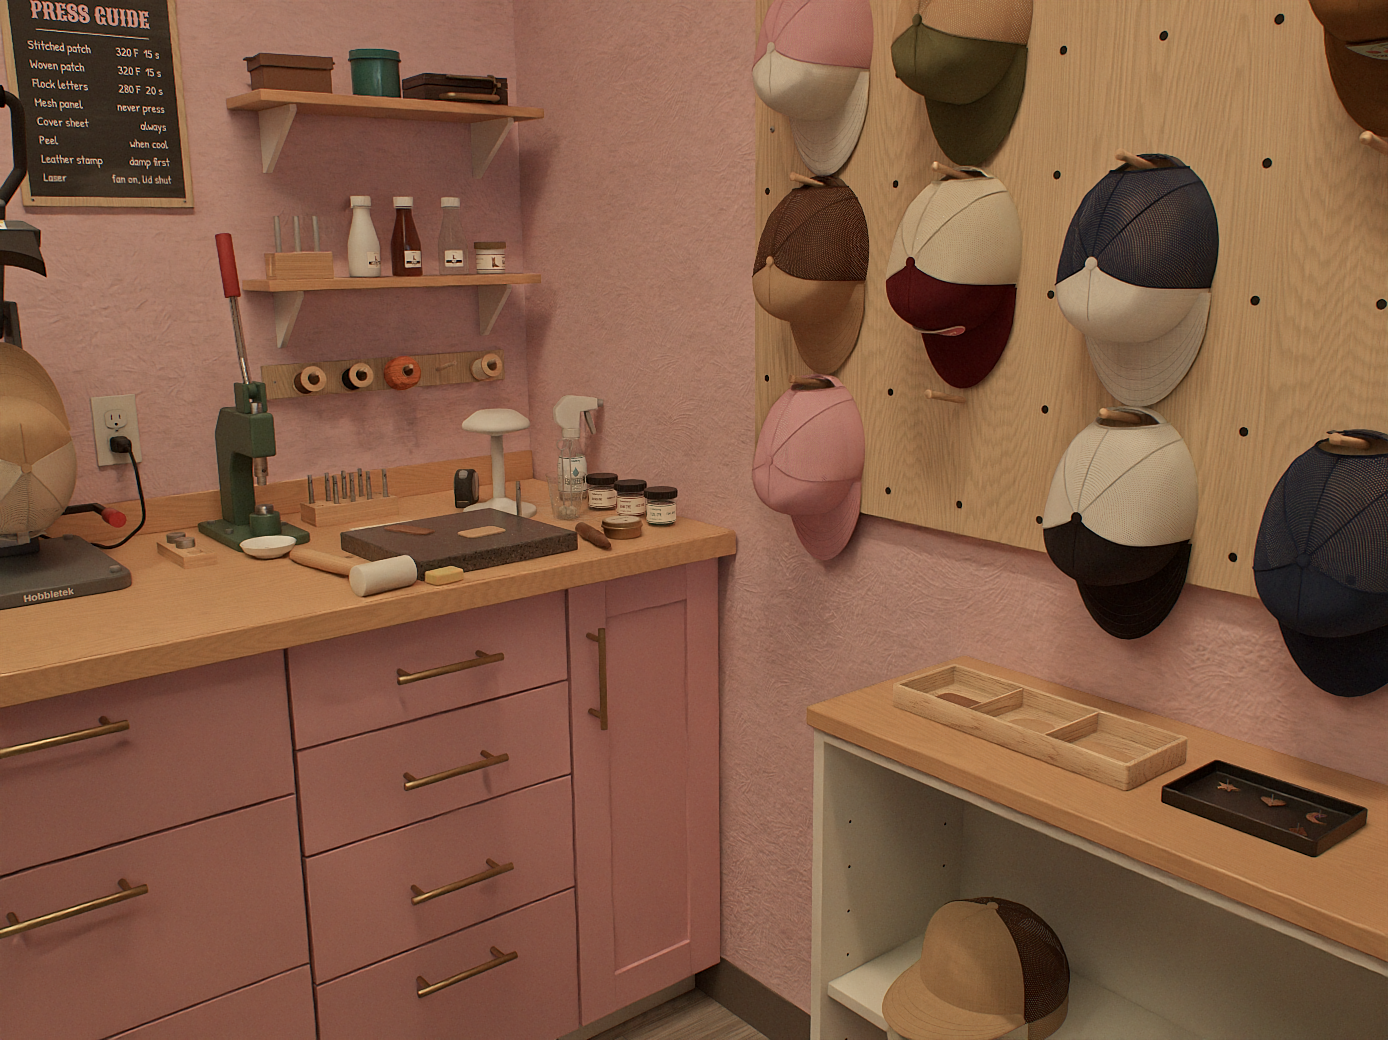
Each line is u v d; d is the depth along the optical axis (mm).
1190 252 1349
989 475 1661
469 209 2425
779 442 1817
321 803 1756
